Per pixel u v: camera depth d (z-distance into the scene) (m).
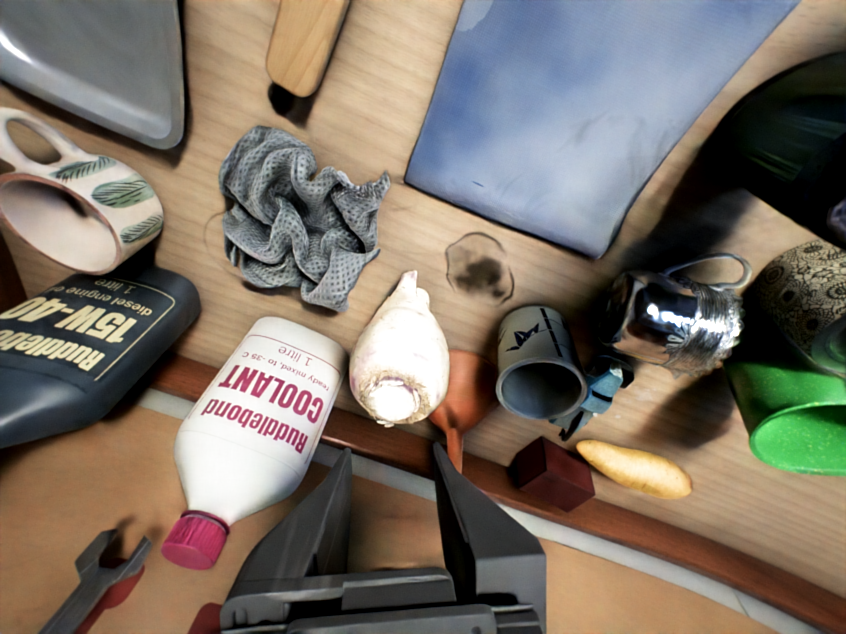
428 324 0.347
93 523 0.396
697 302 0.344
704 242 0.374
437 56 0.318
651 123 0.320
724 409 0.482
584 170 0.347
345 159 0.372
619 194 0.352
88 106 0.356
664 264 0.390
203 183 0.404
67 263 0.394
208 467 0.350
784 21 0.292
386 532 0.475
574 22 0.292
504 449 0.575
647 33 0.292
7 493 0.398
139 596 0.370
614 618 0.495
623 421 0.514
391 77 0.330
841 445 0.376
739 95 0.311
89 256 0.409
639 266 0.395
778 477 0.533
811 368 0.364
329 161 0.375
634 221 0.371
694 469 0.547
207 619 0.372
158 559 0.390
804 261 0.353
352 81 0.336
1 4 0.348
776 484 0.541
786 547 0.609
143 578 0.378
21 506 0.394
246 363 0.424
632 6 0.285
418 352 0.321
